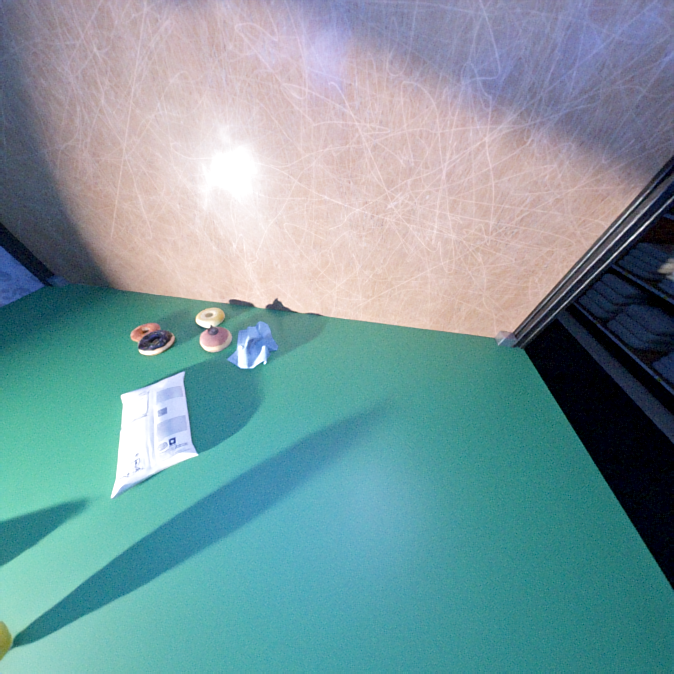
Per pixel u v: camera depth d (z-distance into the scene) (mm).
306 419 514
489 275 579
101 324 738
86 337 693
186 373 601
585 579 338
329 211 536
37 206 676
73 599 315
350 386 580
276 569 340
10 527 370
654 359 1496
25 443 465
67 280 910
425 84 367
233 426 499
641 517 968
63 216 686
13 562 341
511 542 367
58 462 440
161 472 431
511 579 337
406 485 423
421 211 501
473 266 570
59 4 375
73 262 826
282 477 429
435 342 705
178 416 489
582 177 414
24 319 750
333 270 652
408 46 342
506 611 315
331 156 458
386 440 482
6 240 765
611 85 335
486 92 361
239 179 521
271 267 684
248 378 593
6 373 591
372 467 444
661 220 1532
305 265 657
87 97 460
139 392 526
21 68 445
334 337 713
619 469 1104
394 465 447
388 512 393
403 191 480
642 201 412
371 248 584
